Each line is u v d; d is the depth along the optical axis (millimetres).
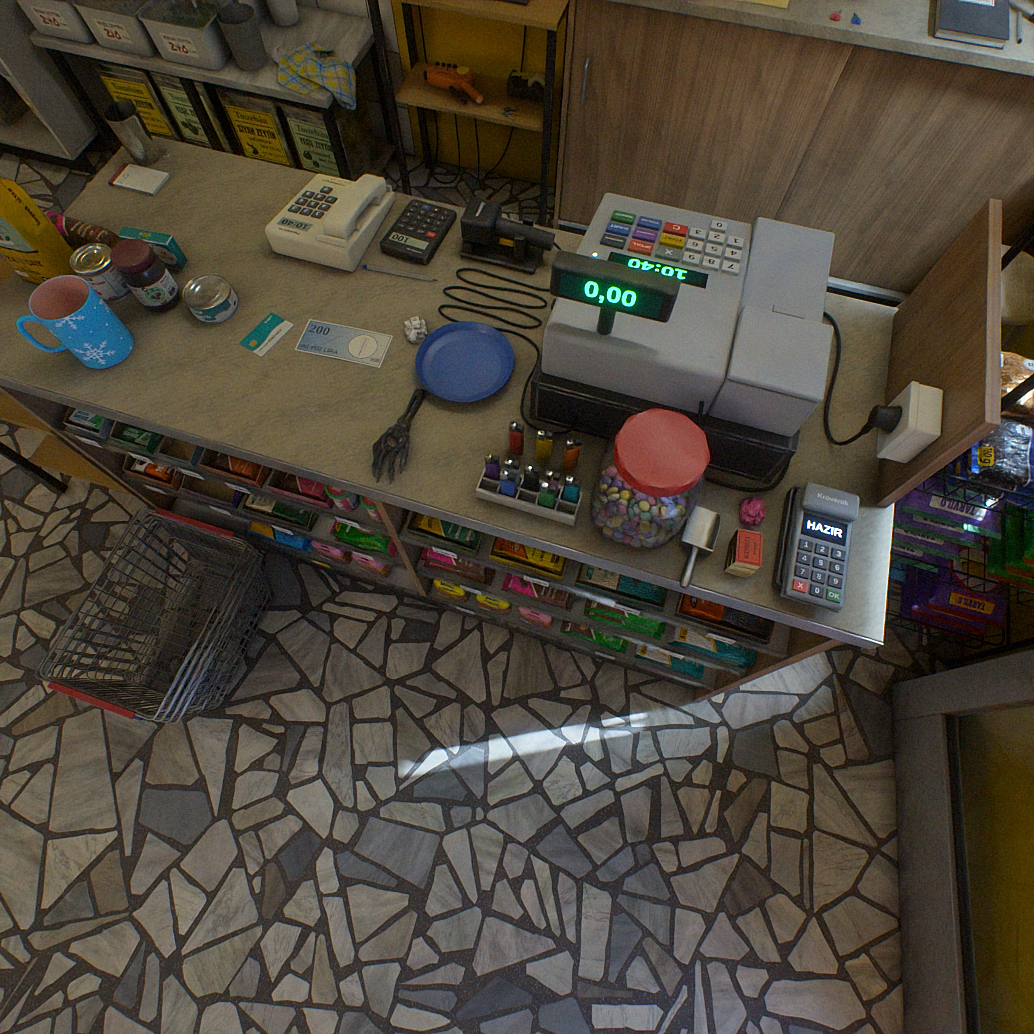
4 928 1480
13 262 1074
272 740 1651
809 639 1031
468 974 1439
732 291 872
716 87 1747
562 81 2079
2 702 1695
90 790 1603
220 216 1197
